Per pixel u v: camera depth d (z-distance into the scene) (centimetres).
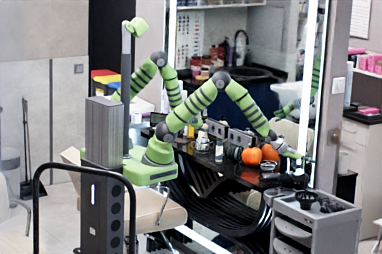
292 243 468.8
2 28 670.9
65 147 728.3
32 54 690.8
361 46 647.8
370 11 634.8
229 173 496.2
